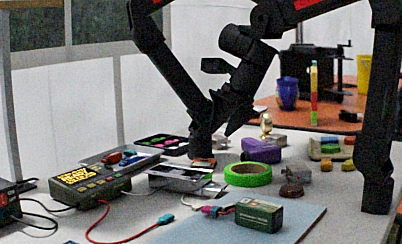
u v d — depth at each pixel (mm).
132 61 1299
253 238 647
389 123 689
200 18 1588
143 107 1367
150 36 974
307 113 1642
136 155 1060
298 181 894
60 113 1084
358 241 622
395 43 639
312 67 1435
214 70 867
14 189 714
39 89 1014
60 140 1091
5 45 826
